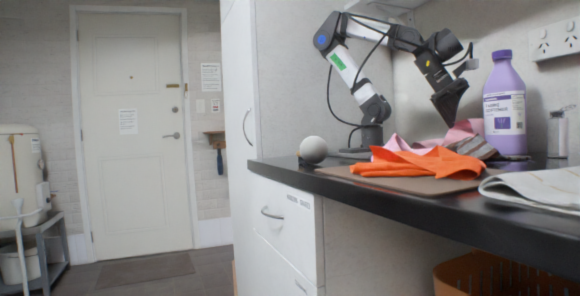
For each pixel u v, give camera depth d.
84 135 2.301
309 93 1.058
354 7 1.035
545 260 0.197
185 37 2.545
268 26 0.997
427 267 0.669
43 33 2.156
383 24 0.817
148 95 2.473
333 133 1.096
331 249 0.573
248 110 1.022
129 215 2.445
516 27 0.727
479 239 0.246
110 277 2.069
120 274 2.122
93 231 2.342
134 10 2.383
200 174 2.649
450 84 0.740
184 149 2.596
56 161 2.227
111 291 1.870
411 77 1.099
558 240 0.189
